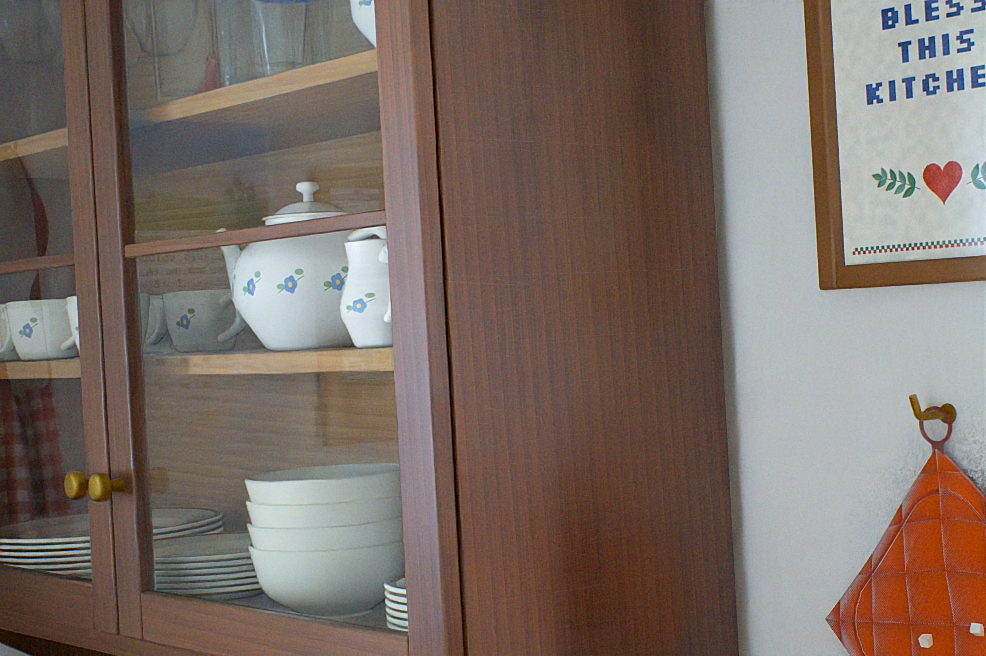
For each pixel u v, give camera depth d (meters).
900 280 1.347
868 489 1.400
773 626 1.482
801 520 1.454
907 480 1.371
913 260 1.340
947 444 1.341
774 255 1.464
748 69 1.476
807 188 1.434
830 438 1.427
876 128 1.373
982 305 1.312
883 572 1.371
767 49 1.460
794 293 1.449
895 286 1.371
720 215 1.507
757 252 1.478
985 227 1.302
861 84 1.382
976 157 1.305
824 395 1.430
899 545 1.356
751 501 1.495
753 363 1.486
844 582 1.423
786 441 1.463
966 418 1.327
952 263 1.310
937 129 1.330
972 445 1.324
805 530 1.451
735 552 1.511
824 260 1.402
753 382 1.487
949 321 1.335
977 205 1.306
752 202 1.479
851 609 1.404
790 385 1.457
